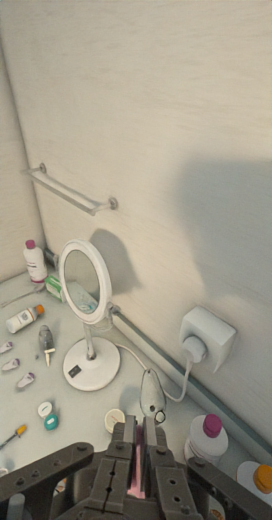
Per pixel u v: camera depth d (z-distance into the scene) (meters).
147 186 0.479
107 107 0.477
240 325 0.442
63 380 0.665
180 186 0.422
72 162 0.645
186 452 0.504
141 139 0.446
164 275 0.545
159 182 0.453
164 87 0.374
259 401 0.479
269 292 0.376
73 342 0.758
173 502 0.092
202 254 0.443
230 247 0.396
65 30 0.482
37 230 0.984
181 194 0.427
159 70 0.370
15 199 0.879
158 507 0.095
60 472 0.109
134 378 0.671
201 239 0.432
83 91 0.510
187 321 0.465
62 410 0.607
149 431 0.153
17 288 0.942
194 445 0.457
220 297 0.451
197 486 0.118
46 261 1.071
